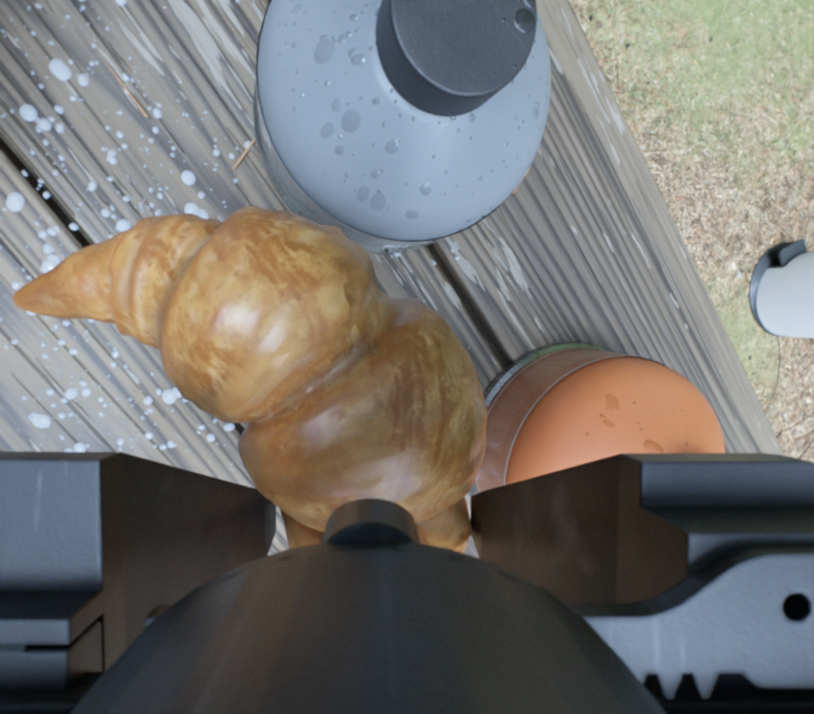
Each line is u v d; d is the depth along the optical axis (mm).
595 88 241
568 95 239
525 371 240
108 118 197
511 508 111
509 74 135
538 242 247
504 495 115
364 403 107
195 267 101
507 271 246
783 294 981
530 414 213
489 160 168
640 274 263
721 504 68
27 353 203
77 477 66
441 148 157
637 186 255
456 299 242
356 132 155
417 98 141
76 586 67
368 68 145
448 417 109
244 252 101
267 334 100
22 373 204
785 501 68
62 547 66
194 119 204
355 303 108
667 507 67
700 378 283
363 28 144
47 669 59
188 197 208
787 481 68
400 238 186
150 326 113
